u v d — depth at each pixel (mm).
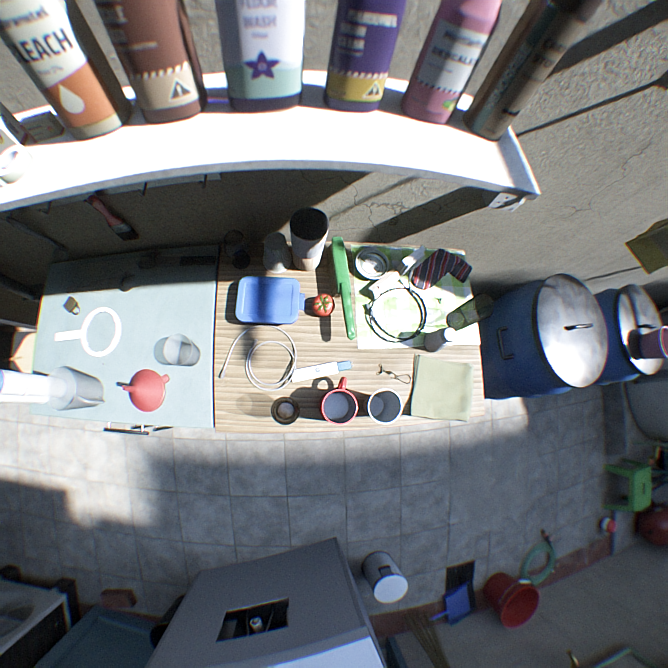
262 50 222
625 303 963
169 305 779
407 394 793
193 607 935
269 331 792
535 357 925
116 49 190
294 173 580
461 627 1250
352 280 843
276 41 215
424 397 789
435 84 270
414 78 277
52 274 756
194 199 628
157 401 708
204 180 545
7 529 1148
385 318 829
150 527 1306
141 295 776
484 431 1600
